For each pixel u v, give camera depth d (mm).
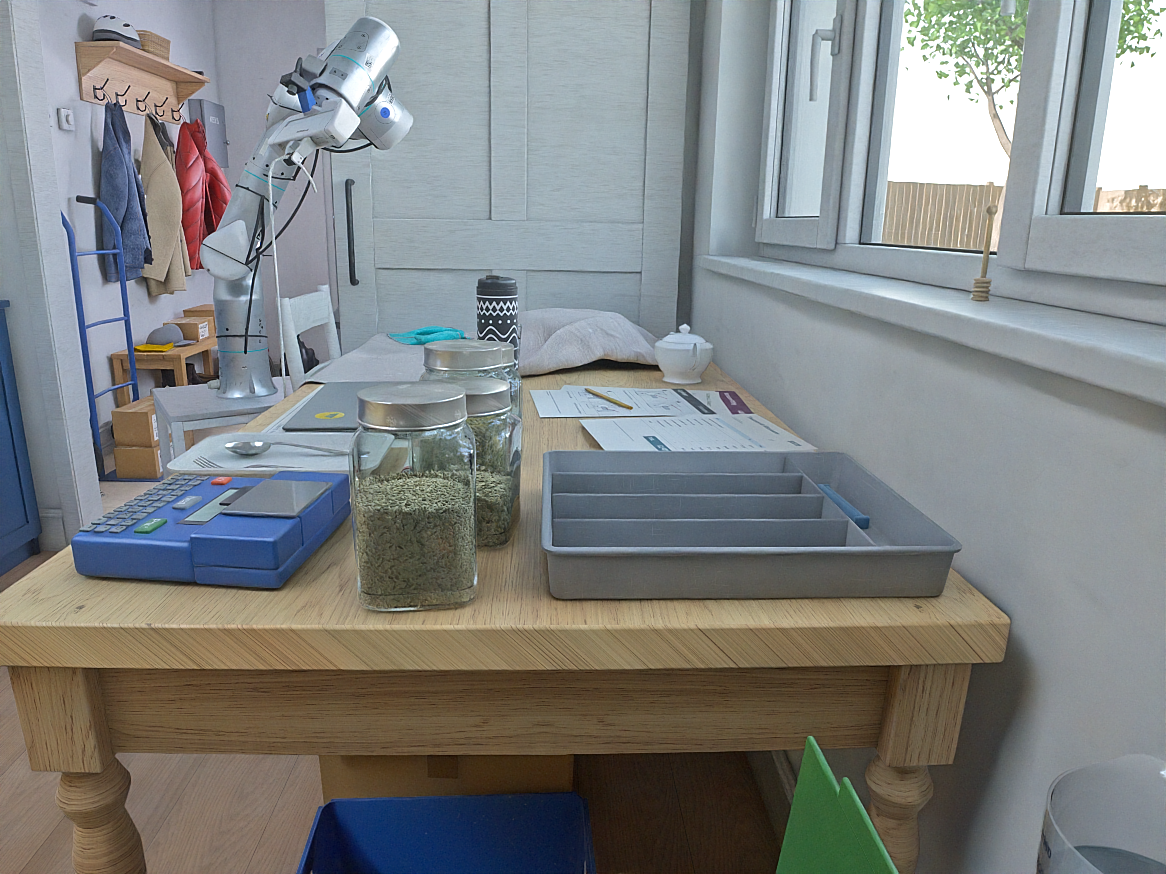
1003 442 735
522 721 678
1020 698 700
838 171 1494
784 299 1434
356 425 1102
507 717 677
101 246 3477
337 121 1314
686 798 1480
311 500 765
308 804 1438
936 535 692
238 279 1974
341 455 1034
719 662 626
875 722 696
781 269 1476
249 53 4649
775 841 1375
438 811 1193
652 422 1210
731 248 2109
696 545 717
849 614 639
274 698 662
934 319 801
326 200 4919
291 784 1489
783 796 1347
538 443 1118
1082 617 619
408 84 2139
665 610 641
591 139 2201
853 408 1106
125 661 602
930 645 632
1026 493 698
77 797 661
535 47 2129
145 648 600
